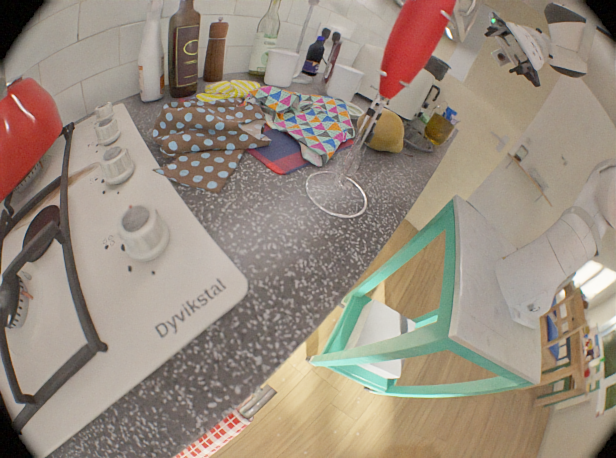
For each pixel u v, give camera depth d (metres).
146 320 0.107
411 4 0.071
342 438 0.689
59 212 0.104
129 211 0.110
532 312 0.269
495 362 0.220
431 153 0.462
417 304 1.273
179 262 0.139
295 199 0.220
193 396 0.094
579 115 0.616
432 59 0.730
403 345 0.327
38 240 0.060
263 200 0.207
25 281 0.055
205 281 0.138
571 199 1.131
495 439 0.657
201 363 0.110
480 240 0.379
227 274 0.147
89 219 0.124
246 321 0.137
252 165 0.234
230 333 0.128
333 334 0.824
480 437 0.692
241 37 0.384
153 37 0.178
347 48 0.694
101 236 0.122
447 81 0.937
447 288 0.312
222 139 0.228
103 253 0.116
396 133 0.297
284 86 0.448
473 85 0.833
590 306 1.056
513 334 0.250
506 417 0.787
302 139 0.272
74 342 0.068
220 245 0.165
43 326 0.054
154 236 0.120
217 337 0.124
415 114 0.542
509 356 0.219
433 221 0.534
